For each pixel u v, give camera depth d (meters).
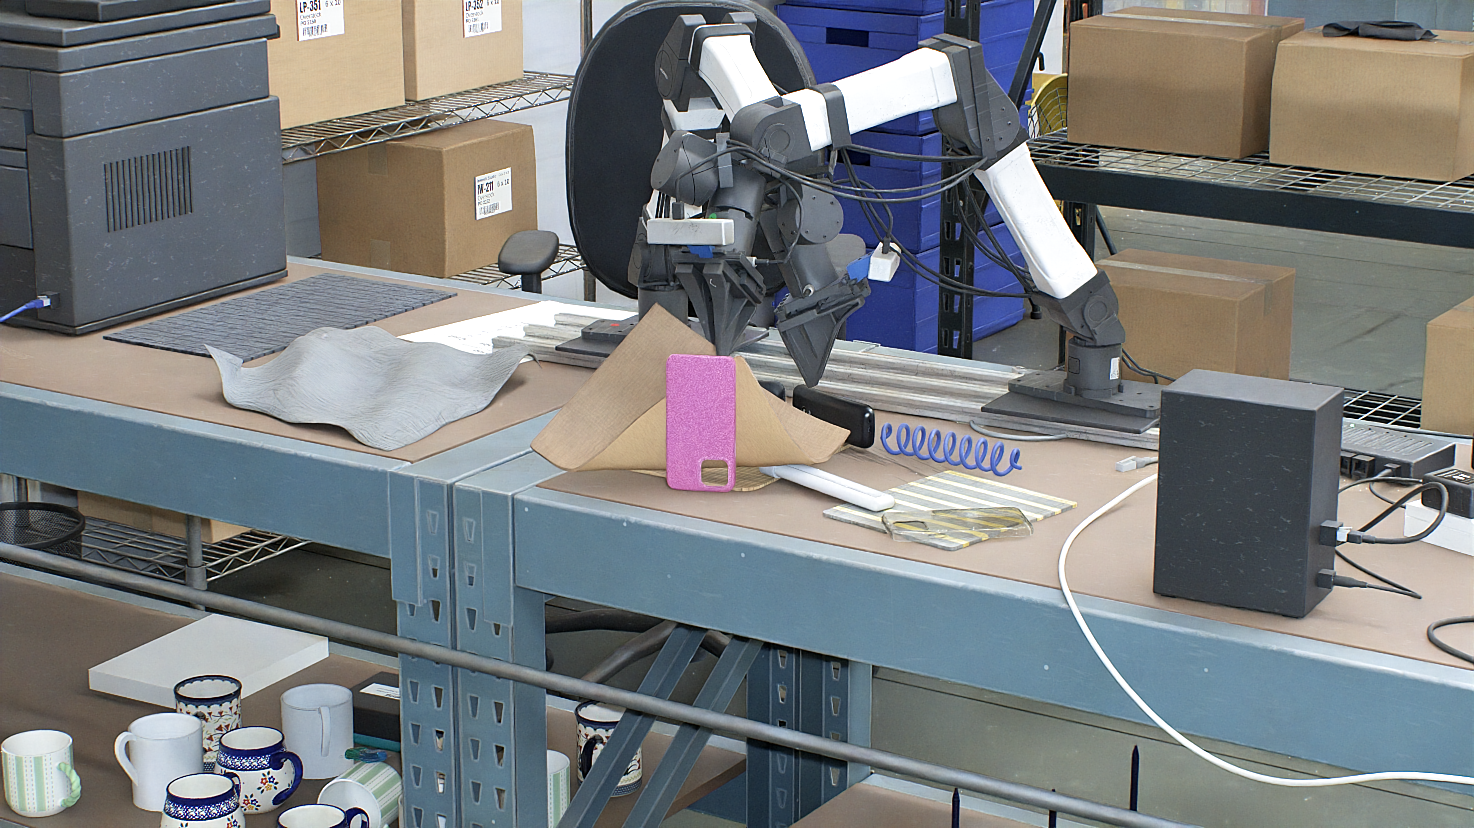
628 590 3.014
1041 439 3.269
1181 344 5.990
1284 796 4.545
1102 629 2.715
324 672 4.220
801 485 3.102
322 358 3.486
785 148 3.078
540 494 3.072
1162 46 5.860
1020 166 3.203
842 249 4.695
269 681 4.167
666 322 3.065
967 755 4.706
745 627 2.942
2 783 3.817
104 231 3.730
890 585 2.834
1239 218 5.579
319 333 3.676
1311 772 4.640
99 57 3.677
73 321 3.712
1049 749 4.732
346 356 3.542
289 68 5.163
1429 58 5.563
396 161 5.589
